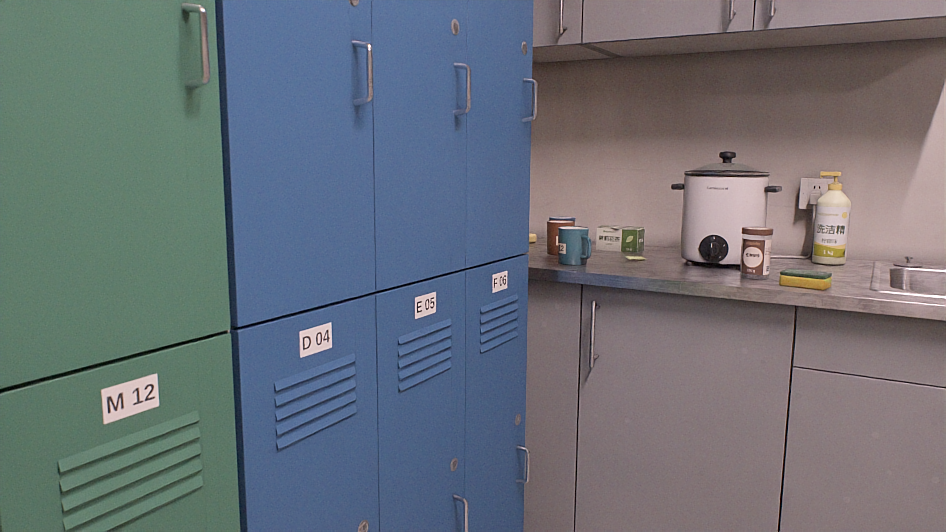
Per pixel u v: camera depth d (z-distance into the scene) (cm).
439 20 130.9
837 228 187.4
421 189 130.5
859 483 154.8
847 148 198.5
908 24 166.2
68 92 73.3
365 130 115.2
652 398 175.5
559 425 189.3
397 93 121.7
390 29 118.6
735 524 169.5
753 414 164.0
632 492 181.5
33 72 70.2
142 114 80.8
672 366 172.0
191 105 86.3
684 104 218.7
